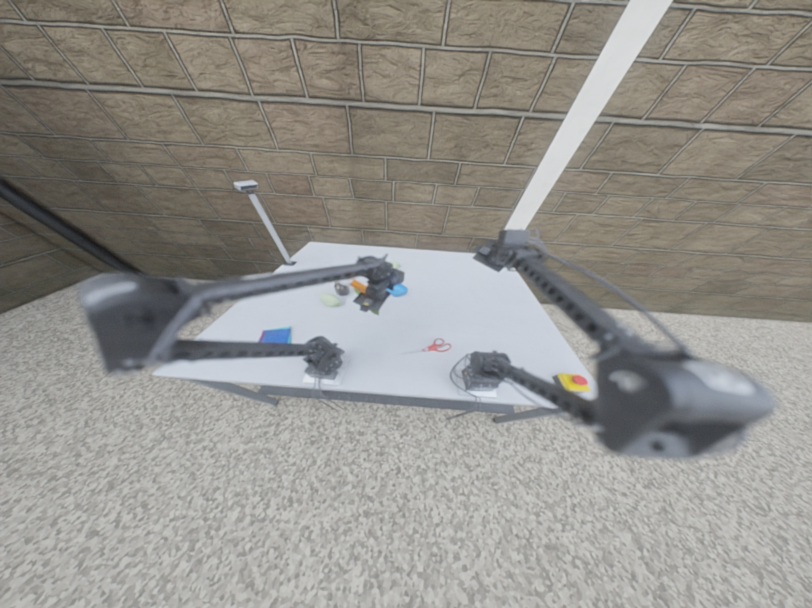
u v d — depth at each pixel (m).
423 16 0.784
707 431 0.189
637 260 1.684
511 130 1.048
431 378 0.679
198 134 1.150
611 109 0.962
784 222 1.349
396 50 0.857
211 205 1.514
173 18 0.826
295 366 0.688
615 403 0.201
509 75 0.894
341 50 0.866
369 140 1.122
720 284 1.848
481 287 1.138
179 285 0.247
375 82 0.938
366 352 0.749
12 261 1.769
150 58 0.921
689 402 0.158
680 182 1.195
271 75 0.941
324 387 0.636
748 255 1.577
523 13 0.765
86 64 0.949
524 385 0.386
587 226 1.462
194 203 1.510
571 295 0.308
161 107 1.061
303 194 1.400
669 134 1.022
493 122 1.027
